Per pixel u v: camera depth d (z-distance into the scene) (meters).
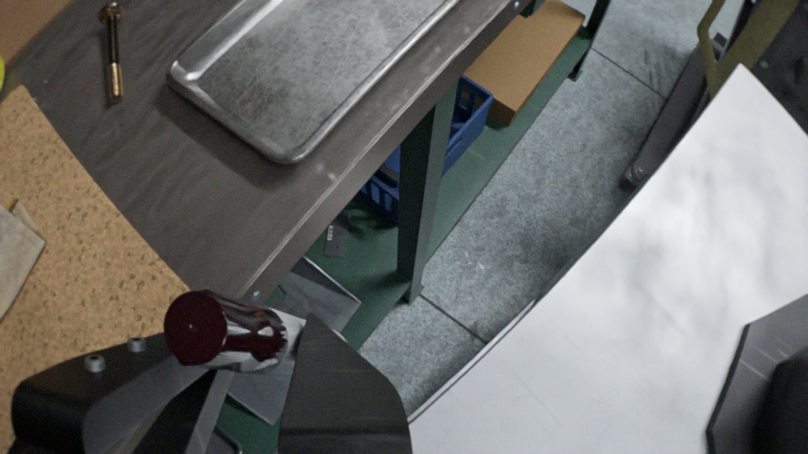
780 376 0.273
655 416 0.285
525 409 0.289
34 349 0.257
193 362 0.086
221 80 0.333
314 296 1.014
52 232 0.287
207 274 0.285
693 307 0.312
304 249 0.328
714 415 0.280
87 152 0.314
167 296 0.274
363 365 0.098
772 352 0.289
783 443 0.235
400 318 1.184
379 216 1.080
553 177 1.325
